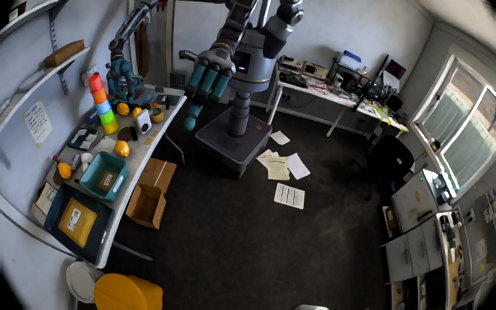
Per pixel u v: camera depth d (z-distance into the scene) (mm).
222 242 1209
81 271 539
